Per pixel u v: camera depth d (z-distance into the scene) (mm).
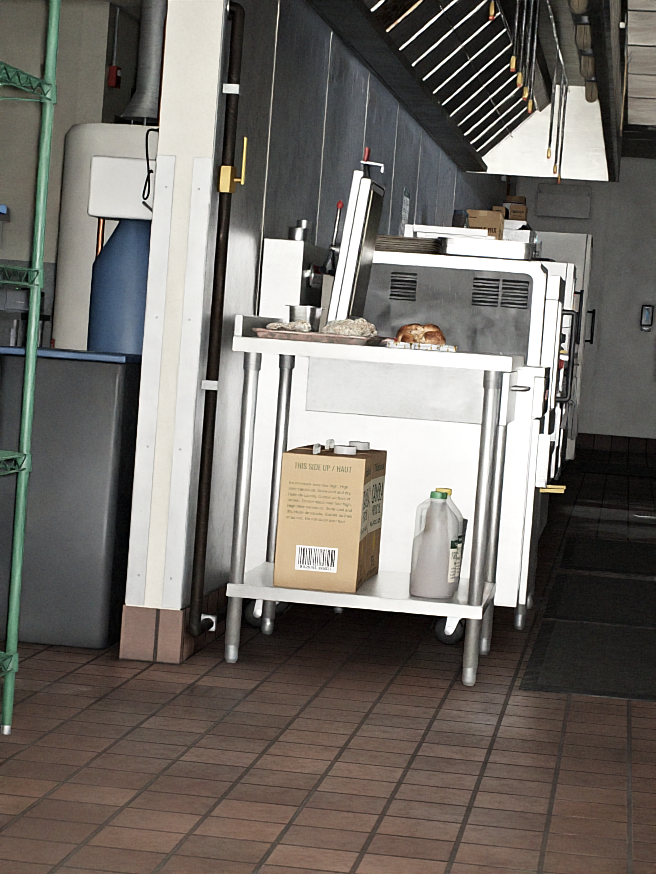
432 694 5722
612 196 20005
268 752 4784
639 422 20053
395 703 5540
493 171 13857
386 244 7295
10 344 12000
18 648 5975
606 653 6657
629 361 20044
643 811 4459
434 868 3852
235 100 5853
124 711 5148
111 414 6019
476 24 9594
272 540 6580
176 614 5883
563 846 4095
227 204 5866
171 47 5823
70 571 6052
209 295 5916
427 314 7114
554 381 7477
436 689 5808
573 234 15752
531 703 5696
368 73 8876
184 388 5853
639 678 6198
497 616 7444
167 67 5827
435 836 4099
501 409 5921
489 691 5840
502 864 3918
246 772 4554
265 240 6638
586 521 11796
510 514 6569
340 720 5242
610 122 10195
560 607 7741
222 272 5875
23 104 12540
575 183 20047
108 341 6451
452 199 13338
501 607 7704
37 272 4706
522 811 4374
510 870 3878
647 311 19909
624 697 5882
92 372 6021
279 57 6721
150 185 6426
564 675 6150
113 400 6017
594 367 20089
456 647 6624
